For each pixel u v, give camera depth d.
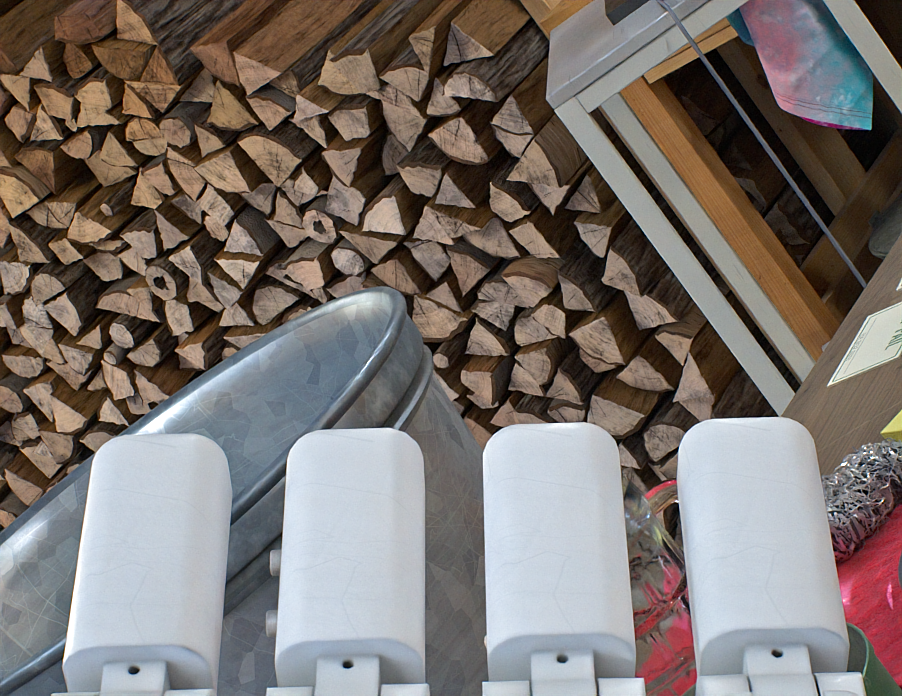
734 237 3.278
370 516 0.224
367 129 3.371
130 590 0.218
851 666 0.815
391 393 0.896
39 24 3.718
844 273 3.438
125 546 0.222
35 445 4.285
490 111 3.342
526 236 3.367
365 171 3.476
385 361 0.904
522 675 0.217
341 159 3.421
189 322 3.849
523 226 3.352
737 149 3.543
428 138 3.439
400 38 3.357
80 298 3.927
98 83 3.576
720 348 3.366
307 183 3.495
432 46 3.206
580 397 3.467
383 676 0.217
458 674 0.889
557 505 0.224
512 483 0.226
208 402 1.104
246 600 0.844
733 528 0.221
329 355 1.066
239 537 0.838
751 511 0.223
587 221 3.308
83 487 1.107
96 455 0.233
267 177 3.592
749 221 3.258
